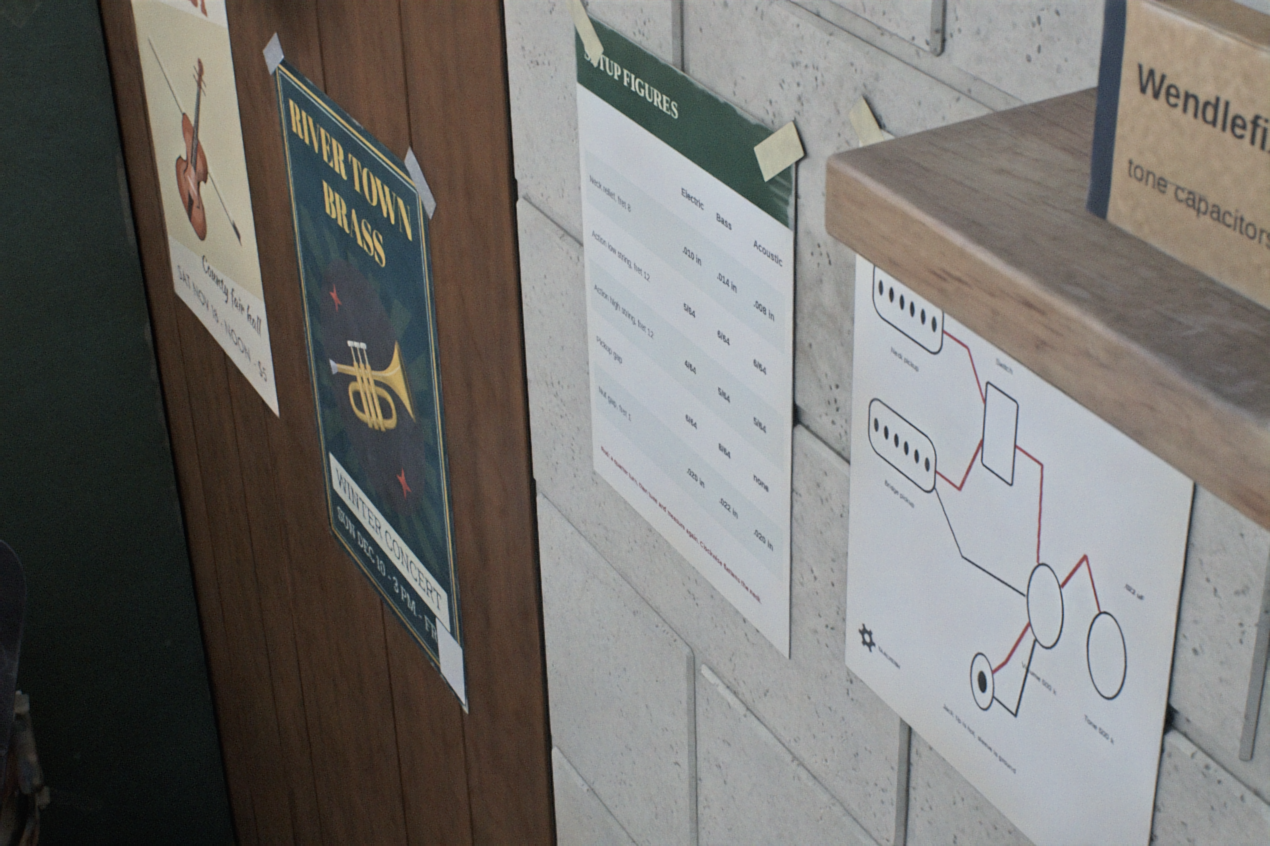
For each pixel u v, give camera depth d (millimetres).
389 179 1406
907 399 896
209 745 2441
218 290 1893
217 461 2083
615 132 1079
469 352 1361
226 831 2509
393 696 1743
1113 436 775
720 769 1184
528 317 1255
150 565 2295
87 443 2193
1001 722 898
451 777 1657
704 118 989
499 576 1427
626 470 1183
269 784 2277
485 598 1465
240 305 1839
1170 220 421
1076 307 408
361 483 1656
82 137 2044
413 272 1413
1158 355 390
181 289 2015
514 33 1162
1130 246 429
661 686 1229
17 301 2086
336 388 1647
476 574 1469
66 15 1984
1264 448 368
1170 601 771
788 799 1114
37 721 2312
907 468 911
